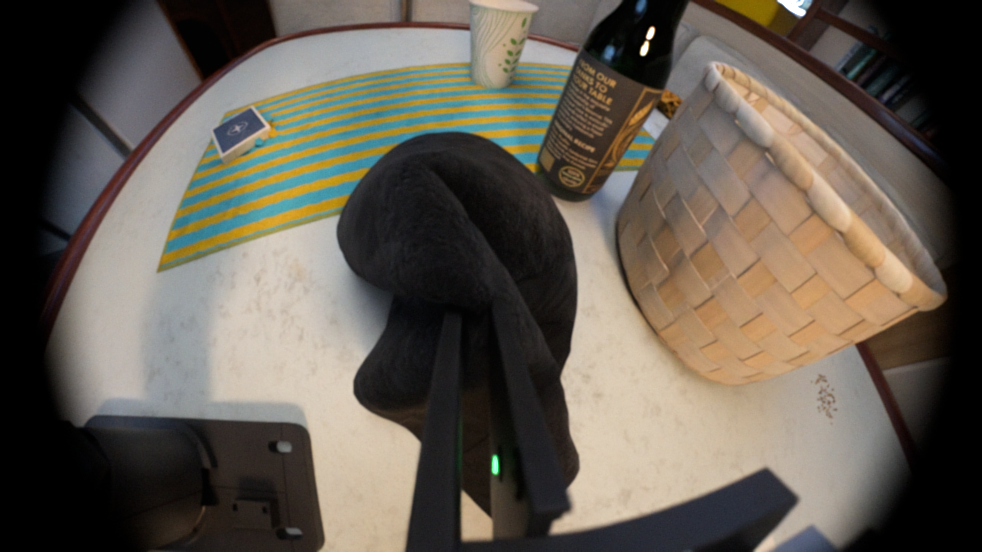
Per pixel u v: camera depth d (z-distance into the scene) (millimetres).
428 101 290
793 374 185
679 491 134
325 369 148
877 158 377
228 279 161
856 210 133
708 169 114
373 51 370
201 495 80
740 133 94
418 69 335
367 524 109
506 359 58
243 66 342
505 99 310
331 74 320
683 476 139
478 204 102
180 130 239
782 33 549
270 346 147
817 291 82
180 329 134
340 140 243
